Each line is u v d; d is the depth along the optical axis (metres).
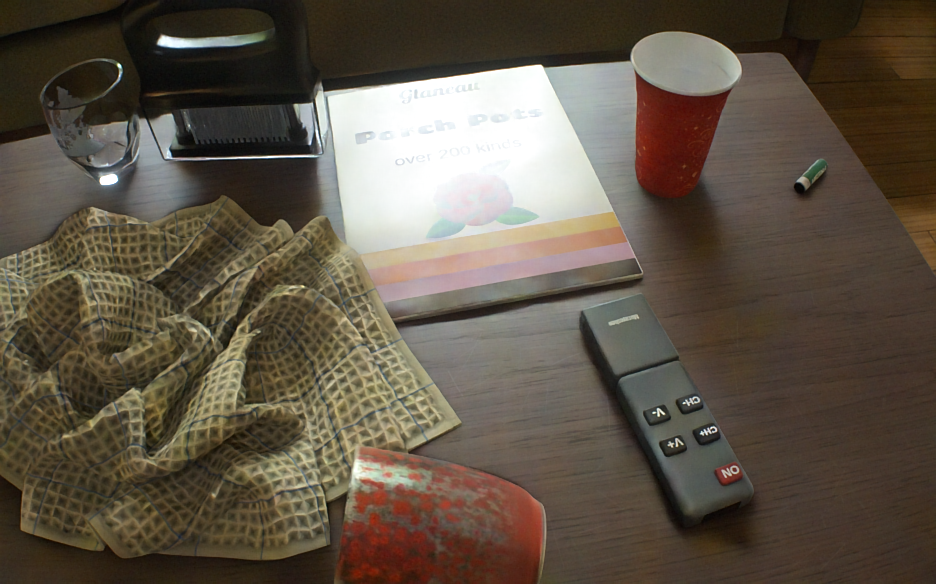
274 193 0.629
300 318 0.507
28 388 0.443
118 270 0.542
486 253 0.569
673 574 0.412
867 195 0.607
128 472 0.424
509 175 0.625
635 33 1.259
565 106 0.693
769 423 0.472
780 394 0.486
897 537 0.414
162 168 0.658
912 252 0.563
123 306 0.481
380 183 0.624
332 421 0.470
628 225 0.591
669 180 0.593
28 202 0.639
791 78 0.719
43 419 0.452
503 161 0.637
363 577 0.347
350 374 0.479
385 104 0.695
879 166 1.287
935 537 0.411
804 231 0.581
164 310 0.518
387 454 0.382
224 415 0.428
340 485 0.450
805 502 0.434
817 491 0.439
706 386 0.493
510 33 1.232
